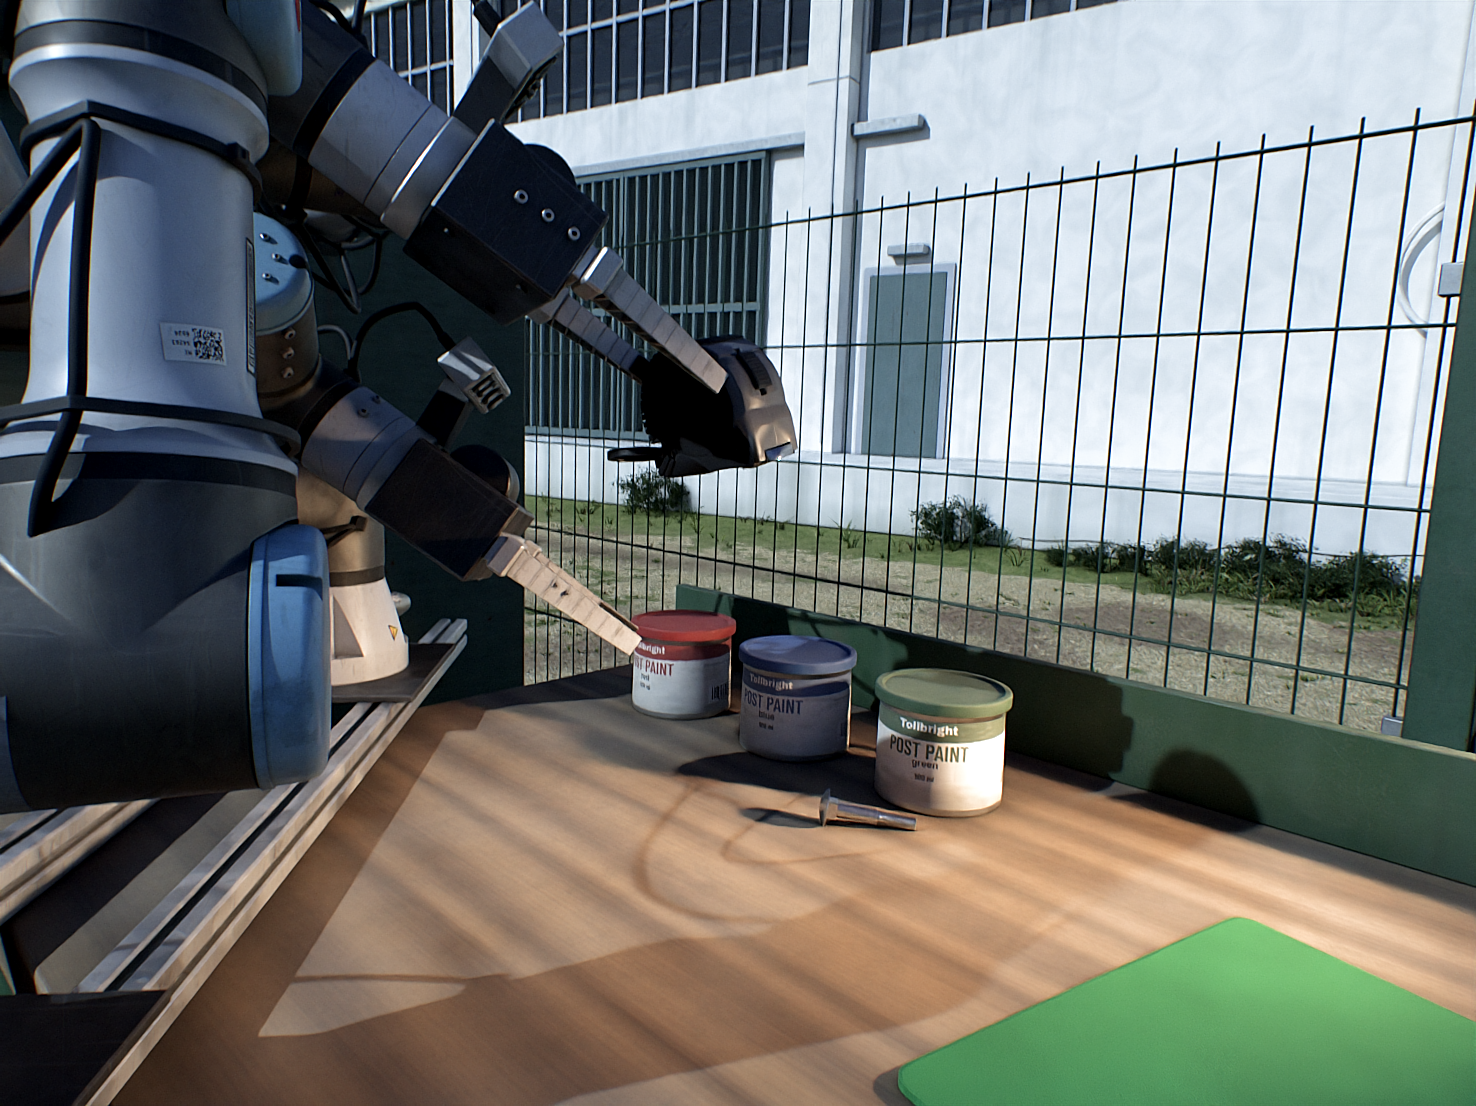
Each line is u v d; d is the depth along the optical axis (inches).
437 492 22.49
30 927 20.11
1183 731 28.39
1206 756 28.00
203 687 11.45
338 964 19.03
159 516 11.49
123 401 11.33
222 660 11.51
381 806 26.38
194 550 11.68
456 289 22.58
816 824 26.08
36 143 12.38
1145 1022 17.75
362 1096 15.50
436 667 35.00
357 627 32.83
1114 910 22.10
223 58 12.92
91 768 11.37
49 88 12.21
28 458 11.30
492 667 51.82
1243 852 25.36
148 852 23.43
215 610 11.61
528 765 29.65
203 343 12.49
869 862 23.99
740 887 22.52
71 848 22.48
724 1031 17.33
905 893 22.51
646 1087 15.86
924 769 26.77
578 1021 17.48
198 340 12.44
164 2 12.41
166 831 24.56
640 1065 16.38
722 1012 17.87
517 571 22.36
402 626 47.85
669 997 18.27
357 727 29.63
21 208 11.92
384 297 45.28
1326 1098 15.99
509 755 30.44
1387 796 25.02
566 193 19.29
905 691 27.64
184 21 12.54
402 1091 15.63
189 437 11.83
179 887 19.41
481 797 27.16
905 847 24.89
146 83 12.30
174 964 17.06
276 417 23.18
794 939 20.39
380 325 45.30
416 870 22.86
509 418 50.77
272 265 19.76
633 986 18.57
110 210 12.08
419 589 48.26
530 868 23.12
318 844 24.05
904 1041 17.23
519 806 26.63
